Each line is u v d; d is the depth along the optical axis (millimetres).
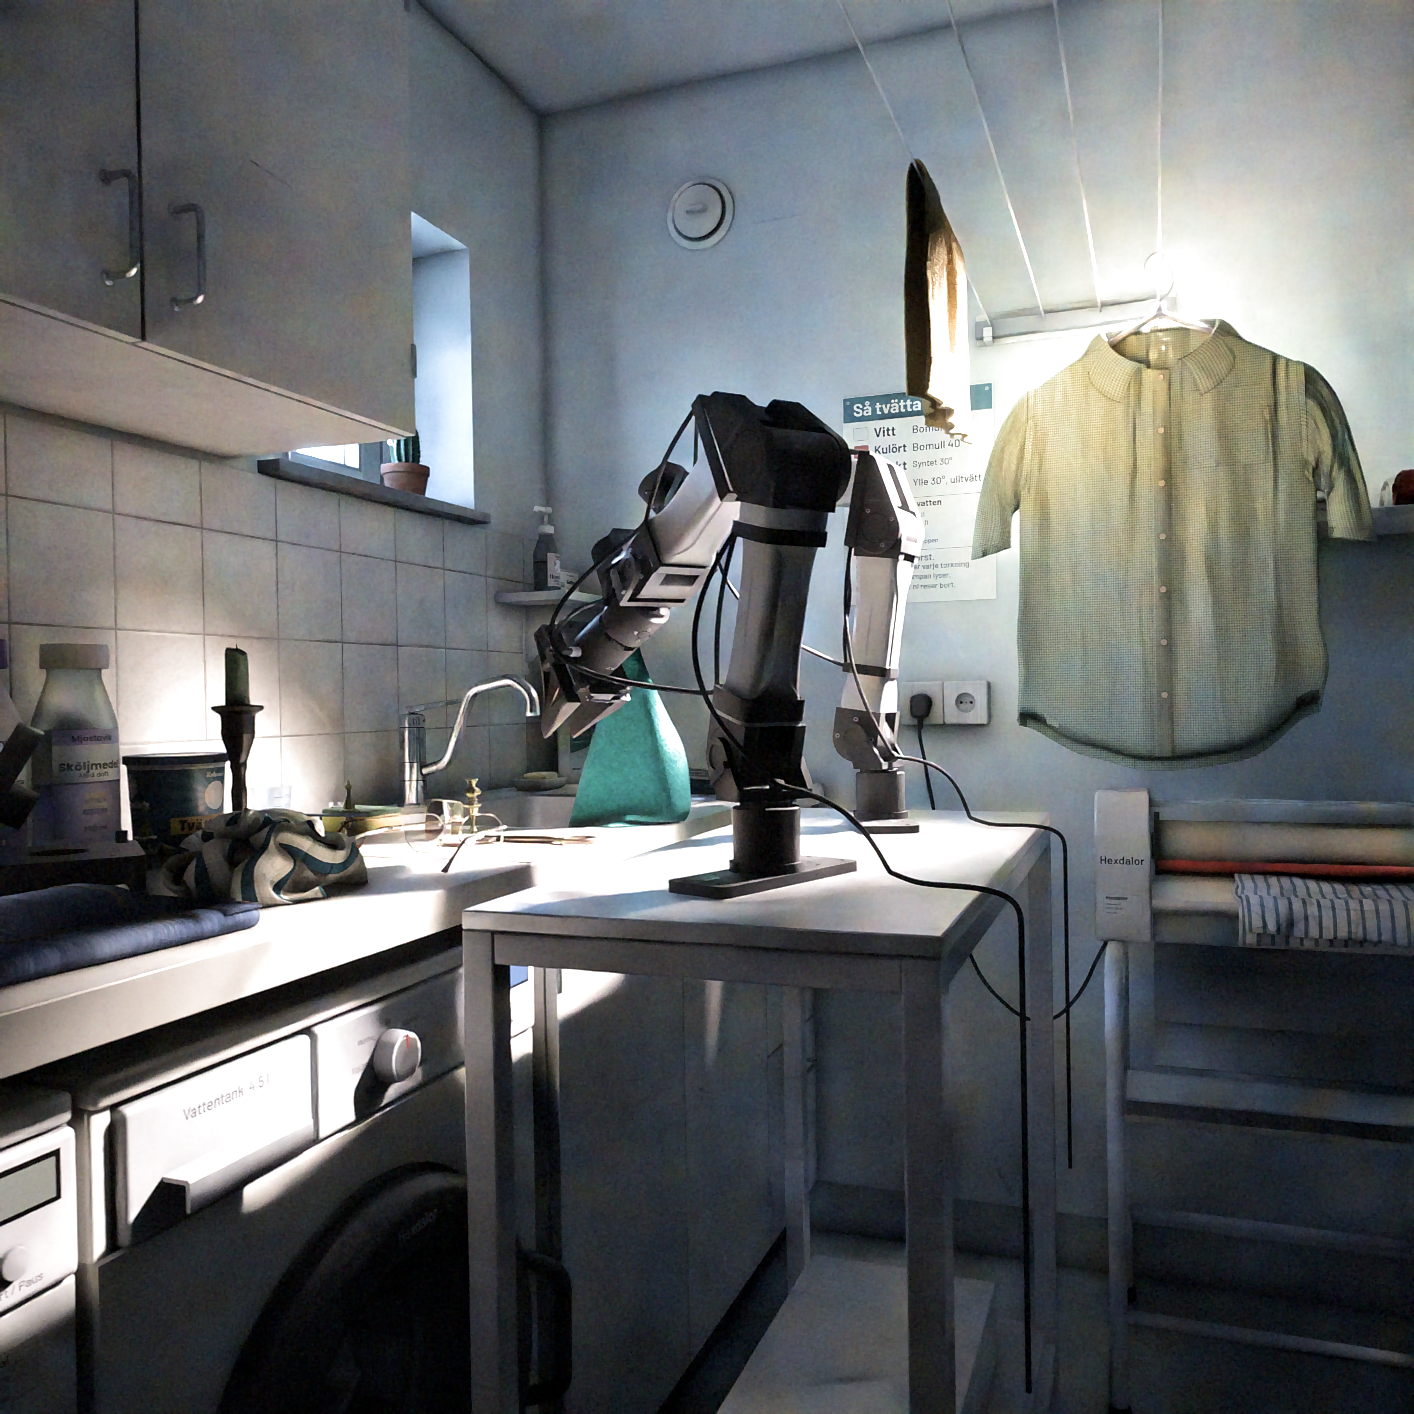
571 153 2574
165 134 1192
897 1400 1286
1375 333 2031
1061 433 1926
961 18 2253
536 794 2211
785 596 1020
